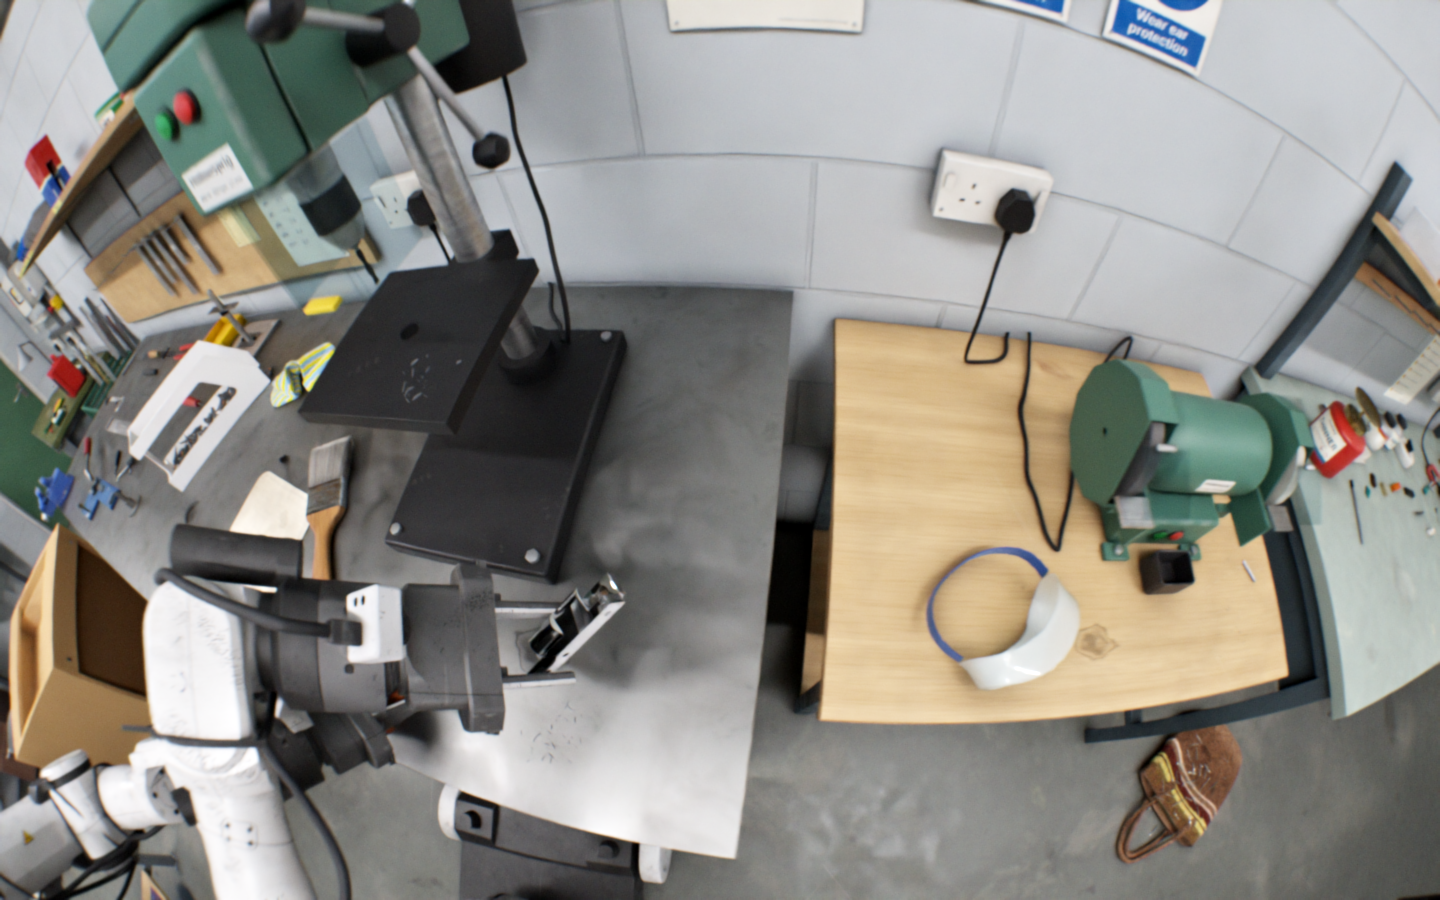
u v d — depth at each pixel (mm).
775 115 520
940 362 728
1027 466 615
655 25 433
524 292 443
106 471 697
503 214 683
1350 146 230
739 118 529
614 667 477
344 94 219
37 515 1336
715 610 505
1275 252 439
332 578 533
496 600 326
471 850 890
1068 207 532
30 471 1279
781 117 521
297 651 203
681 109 526
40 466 1387
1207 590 488
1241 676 411
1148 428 402
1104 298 638
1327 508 460
